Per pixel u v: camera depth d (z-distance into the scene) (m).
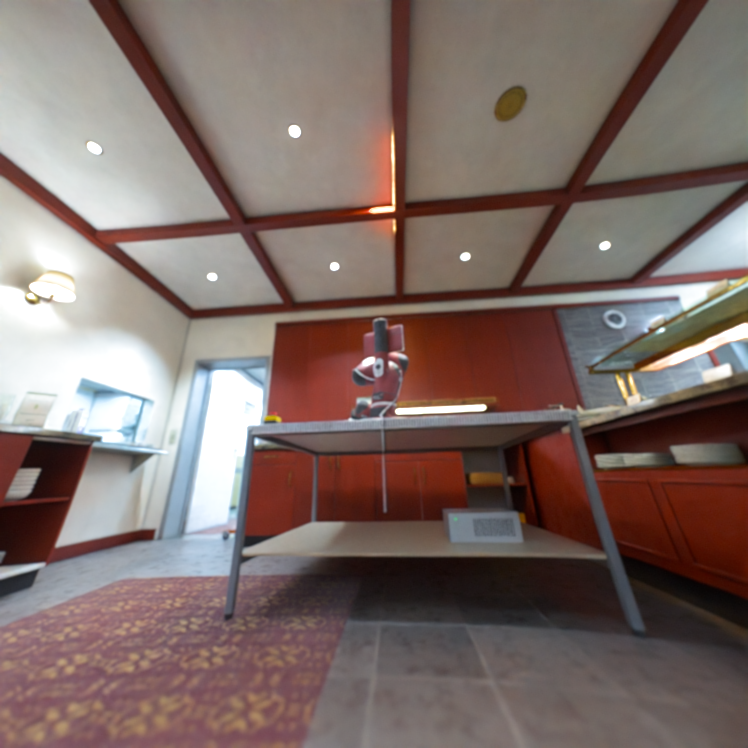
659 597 1.501
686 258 3.646
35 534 2.095
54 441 2.115
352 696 0.819
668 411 1.402
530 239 3.270
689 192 2.823
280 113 2.118
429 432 1.802
